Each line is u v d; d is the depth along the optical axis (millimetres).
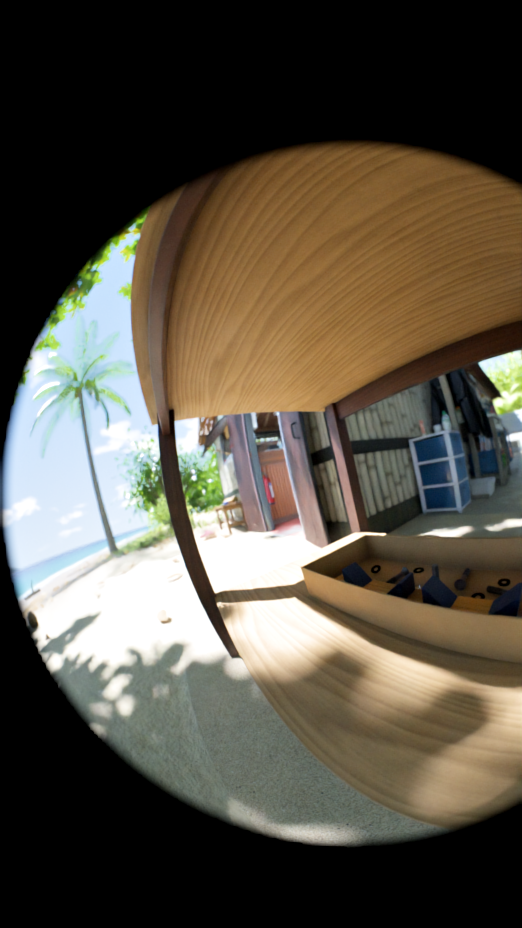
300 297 252
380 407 1597
